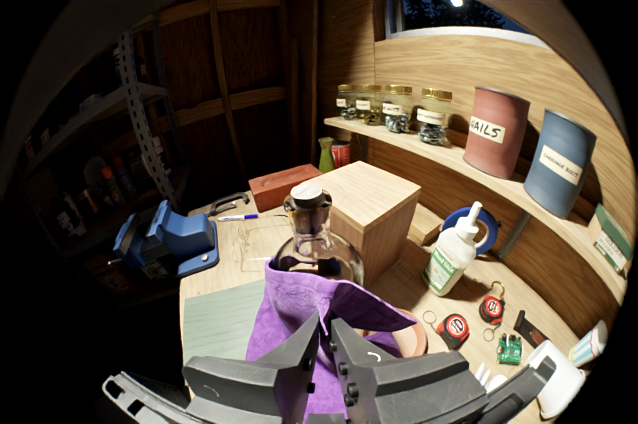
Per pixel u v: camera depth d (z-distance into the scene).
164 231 0.315
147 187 0.675
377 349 0.058
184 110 0.743
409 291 0.286
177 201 0.564
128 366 0.577
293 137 0.999
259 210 0.511
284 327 0.241
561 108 0.090
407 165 0.492
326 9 0.464
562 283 0.127
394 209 0.221
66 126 0.196
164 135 0.774
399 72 0.383
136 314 0.966
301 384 0.052
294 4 0.596
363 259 0.233
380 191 0.246
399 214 0.238
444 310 0.241
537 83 0.115
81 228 0.385
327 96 0.720
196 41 0.626
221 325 0.244
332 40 0.533
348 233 0.225
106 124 0.512
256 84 0.921
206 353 0.201
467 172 0.239
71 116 0.253
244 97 0.862
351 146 0.708
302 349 0.062
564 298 0.113
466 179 0.337
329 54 0.586
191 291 0.310
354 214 0.210
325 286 0.095
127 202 0.580
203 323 0.244
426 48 0.283
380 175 0.284
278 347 0.063
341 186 0.264
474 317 0.212
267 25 0.741
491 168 0.201
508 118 0.150
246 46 0.770
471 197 0.337
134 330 0.843
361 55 0.462
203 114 0.805
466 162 0.244
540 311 0.153
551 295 0.149
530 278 0.209
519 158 0.202
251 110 0.991
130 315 0.942
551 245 0.163
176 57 0.622
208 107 0.799
